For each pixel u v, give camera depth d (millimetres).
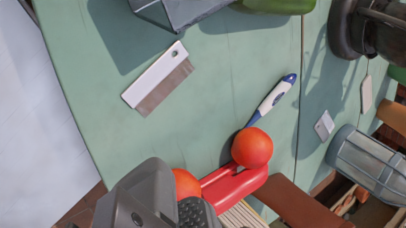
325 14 450
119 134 328
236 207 457
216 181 430
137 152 352
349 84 590
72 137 431
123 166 349
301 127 539
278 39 410
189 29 324
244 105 425
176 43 318
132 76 309
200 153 414
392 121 716
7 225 412
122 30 281
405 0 627
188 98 363
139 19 287
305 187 664
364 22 423
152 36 303
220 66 371
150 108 338
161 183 129
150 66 313
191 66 345
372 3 416
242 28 366
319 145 615
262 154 404
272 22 390
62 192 456
